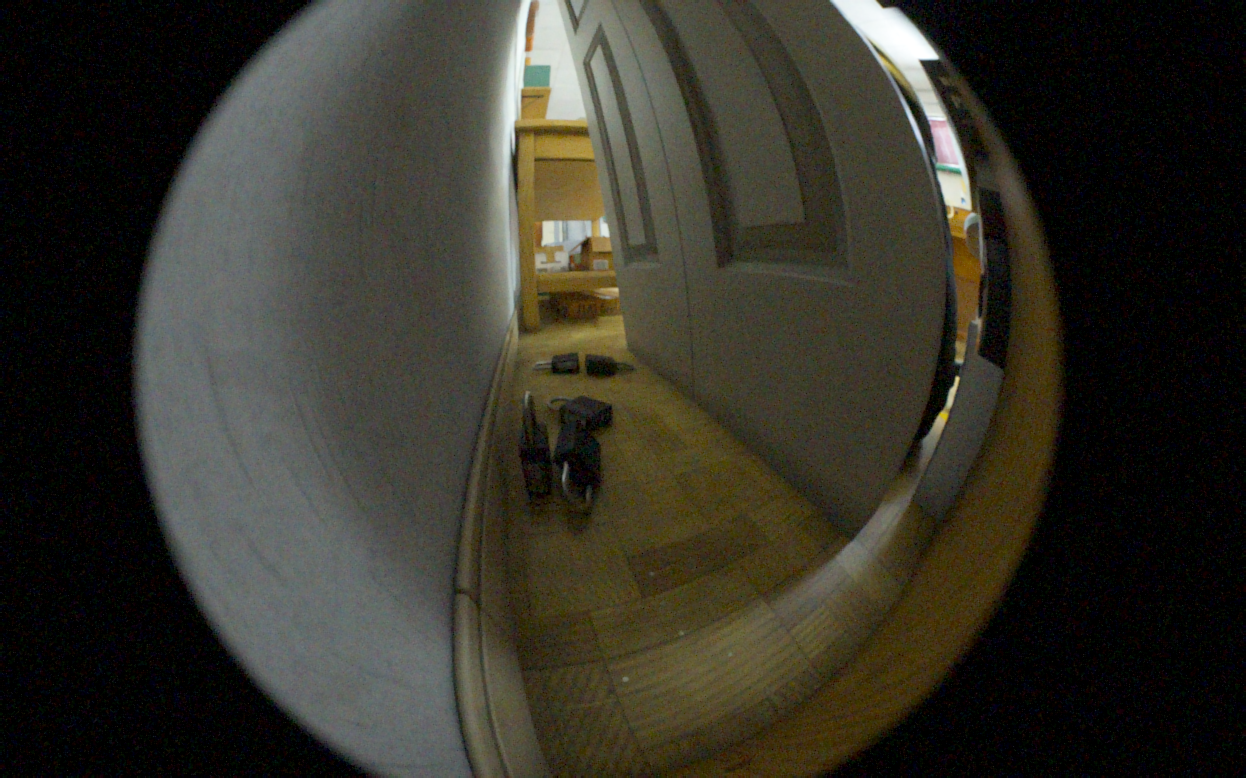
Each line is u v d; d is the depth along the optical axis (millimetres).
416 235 95
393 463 68
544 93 1084
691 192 266
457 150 139
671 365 462
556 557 178
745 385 279
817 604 99
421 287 106
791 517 186
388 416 70
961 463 74
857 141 70
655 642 109
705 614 123
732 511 209
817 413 183
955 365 238
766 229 194
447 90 86
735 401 304
